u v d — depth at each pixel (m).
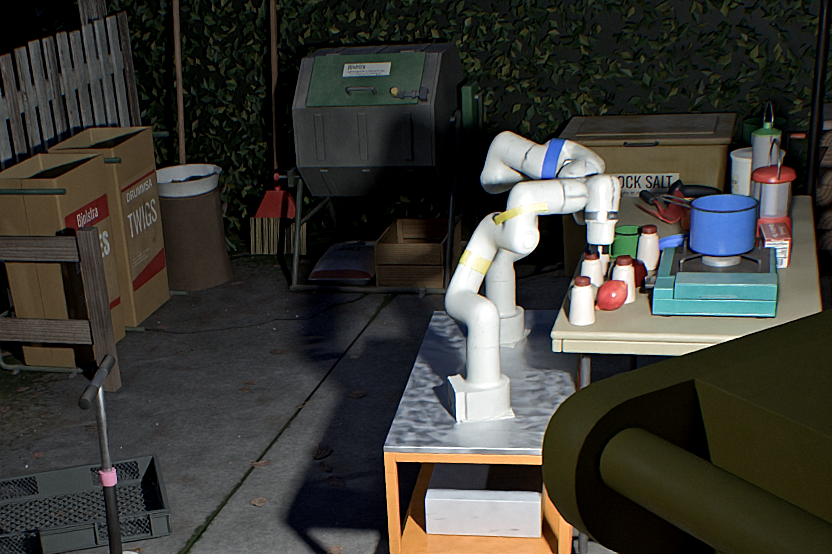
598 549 3.634
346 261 5.894
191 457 4.429
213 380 5.032
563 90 5.995
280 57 6.265
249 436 4.536
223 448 4.468
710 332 3.035
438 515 3.318
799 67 5.546
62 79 5.959
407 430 3.196
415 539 3.333
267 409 4.731
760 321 3.066
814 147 5.166
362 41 6.121
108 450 3.363
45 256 4.884
